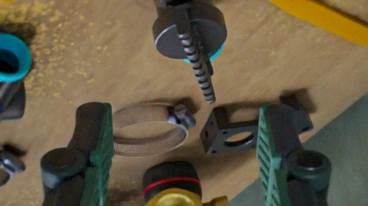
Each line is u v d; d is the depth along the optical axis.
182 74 0.507
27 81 0.479
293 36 0.490
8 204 0.648
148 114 0.529
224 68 0.510
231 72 0.516
